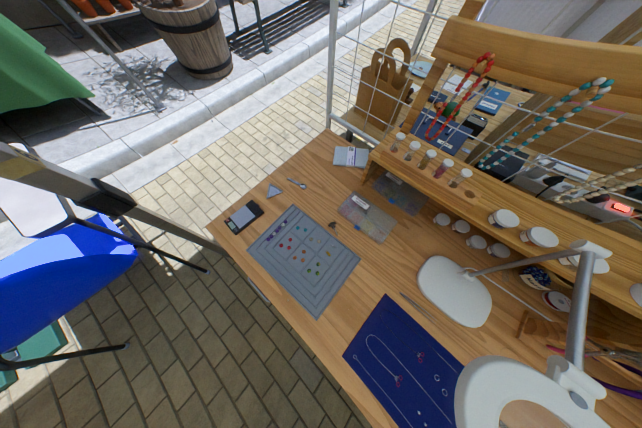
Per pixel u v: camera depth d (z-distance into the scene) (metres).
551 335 0.516
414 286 0.625
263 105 2.128
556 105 0.358
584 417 0.259
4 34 1.396
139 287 1.323
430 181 0.529
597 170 0.528
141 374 1.136
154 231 1.492
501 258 0.666
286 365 1.134
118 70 2.137
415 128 0.823
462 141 0.789
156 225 0.615
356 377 0.528
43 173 0.387
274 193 0.776
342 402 1.071
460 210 0.525
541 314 0.595
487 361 0.279
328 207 0.750
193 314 1.249
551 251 0.479
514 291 0.623
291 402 1.075
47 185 0.400
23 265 0.971
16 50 1.439
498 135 0.636
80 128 1.778
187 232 0.732
